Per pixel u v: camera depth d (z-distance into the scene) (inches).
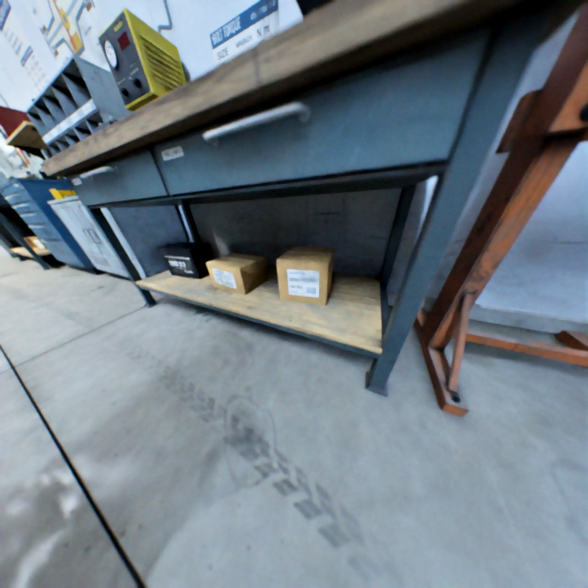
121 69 32.67
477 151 10.04
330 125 12.21
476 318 36.40
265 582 12.36
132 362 31.27
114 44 30.87
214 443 19.83
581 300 28.85
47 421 22.96
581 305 29.14
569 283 28.48
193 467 18.08
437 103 9.72
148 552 13.71
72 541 14.36
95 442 20.55
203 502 15.89
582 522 13.86
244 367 28.98
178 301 51.32
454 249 32.83
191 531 14.49
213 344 34.29
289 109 11.62
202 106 13.78
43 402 25.37
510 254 29.82
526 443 18.36
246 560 13.17
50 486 17.38
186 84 13.48
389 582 12.12
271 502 15.67
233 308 30.52
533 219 26.75
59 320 45.40
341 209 37.96
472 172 10.52
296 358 30.08
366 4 8.18
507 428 19.61
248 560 13.16
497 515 14.38
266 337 35.28
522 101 16.61
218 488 16.63
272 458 18.38
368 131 11.51
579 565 12.30
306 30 9.40
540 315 31.68
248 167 16.32
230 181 17.90
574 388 23.11
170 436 20.68
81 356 33.29
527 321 32.86
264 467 17.79
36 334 40.43
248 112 13.97
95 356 33.10
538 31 7.65
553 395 22.47
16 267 99.07
